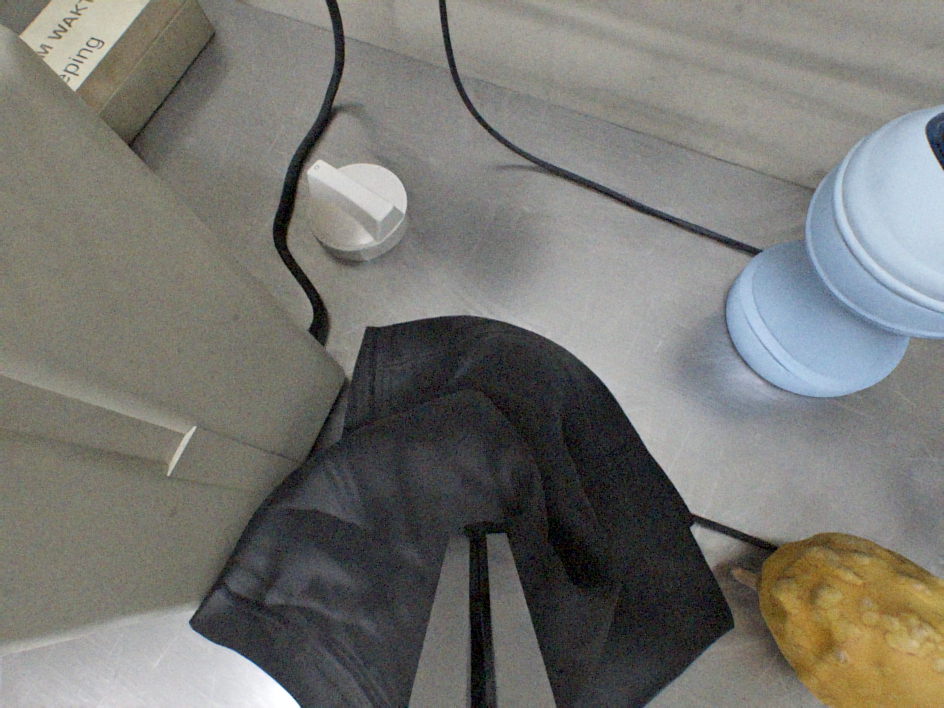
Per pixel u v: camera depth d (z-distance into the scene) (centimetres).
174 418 16.0
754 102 27.1
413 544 19.6
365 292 29.9
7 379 10.9
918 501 24.2
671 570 23.1
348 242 29.4
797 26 23.1
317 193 30.1
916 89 23.2
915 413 25.5
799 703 22.1
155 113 35.4
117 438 14.3
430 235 30.7
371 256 30.3
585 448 25.3
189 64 36.3
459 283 29.6
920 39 21.5
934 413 25.4
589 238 29.9
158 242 13.1
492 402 20.2
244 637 21.6
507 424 19.1
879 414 25.6
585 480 24.8
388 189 30.1
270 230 31.7
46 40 34.1
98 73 32.8
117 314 12.7
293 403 22.7
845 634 17.7
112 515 14.8
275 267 30.8
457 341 27.4
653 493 24.4
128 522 15.6
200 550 19.8
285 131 34.0
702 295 28.2
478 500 18.7
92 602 15.3
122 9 34.5
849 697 17.9
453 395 20.9
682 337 27.6
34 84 9.4
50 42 34.1
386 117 33.8
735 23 24.2
